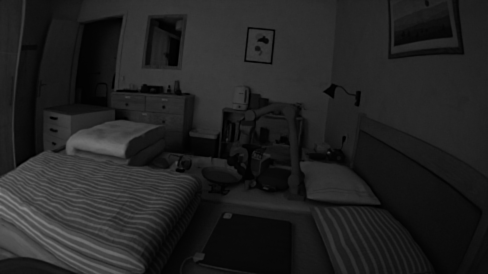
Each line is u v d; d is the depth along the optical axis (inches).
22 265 9.47
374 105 75.21
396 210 50.43
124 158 58.82
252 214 50.95
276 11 129.44
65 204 30.93
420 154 43.76
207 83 139.44
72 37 130.85
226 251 36.77
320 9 127.48
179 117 126.24
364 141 74.84
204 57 136.74
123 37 136.13
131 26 135.03
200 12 131.80
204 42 135.11
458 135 33.62
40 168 39.68
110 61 215.88
